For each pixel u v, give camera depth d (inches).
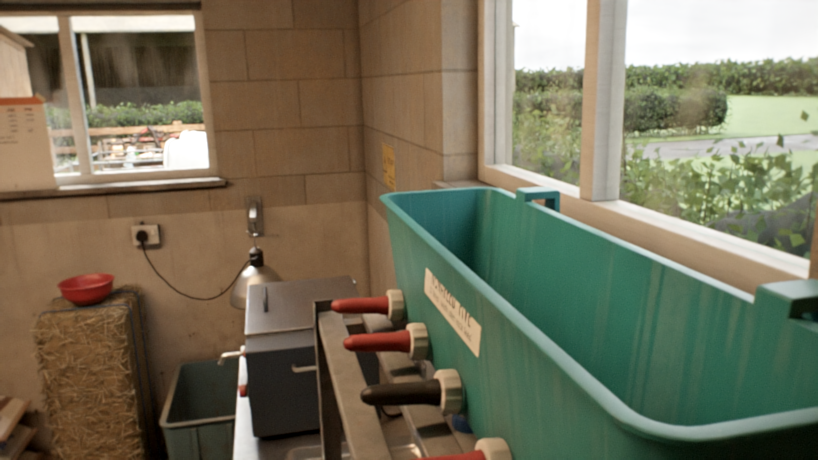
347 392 30.82
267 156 117.29
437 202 40.61
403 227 34.26
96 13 109.23
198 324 121.42
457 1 64.35
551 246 32.55
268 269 107.89
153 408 115.77
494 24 63.75
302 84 115.82
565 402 16.30
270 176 118.23
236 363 123.12
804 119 77.63
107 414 102.00
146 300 118.19
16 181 108.70
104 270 115.29
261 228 119.79
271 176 118.27
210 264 119.38
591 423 14.97
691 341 21.99
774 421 12.74
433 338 31.43
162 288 118.36
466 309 24.33
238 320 123.02
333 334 37.99
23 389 116.77
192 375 121.62
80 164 114.09
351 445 26.34
